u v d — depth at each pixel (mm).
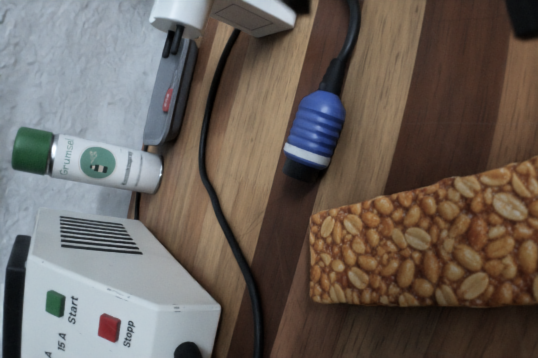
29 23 433
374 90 161
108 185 385
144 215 445
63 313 211
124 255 276
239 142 263
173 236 344
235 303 229
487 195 97
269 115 235
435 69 134
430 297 106
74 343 210
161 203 393
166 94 429
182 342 211
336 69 166
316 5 212
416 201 118
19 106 456
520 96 103
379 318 136
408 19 149
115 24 518
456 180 107
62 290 212
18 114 458
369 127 160
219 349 235
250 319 211
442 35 133
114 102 547
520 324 91
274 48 246
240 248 236
